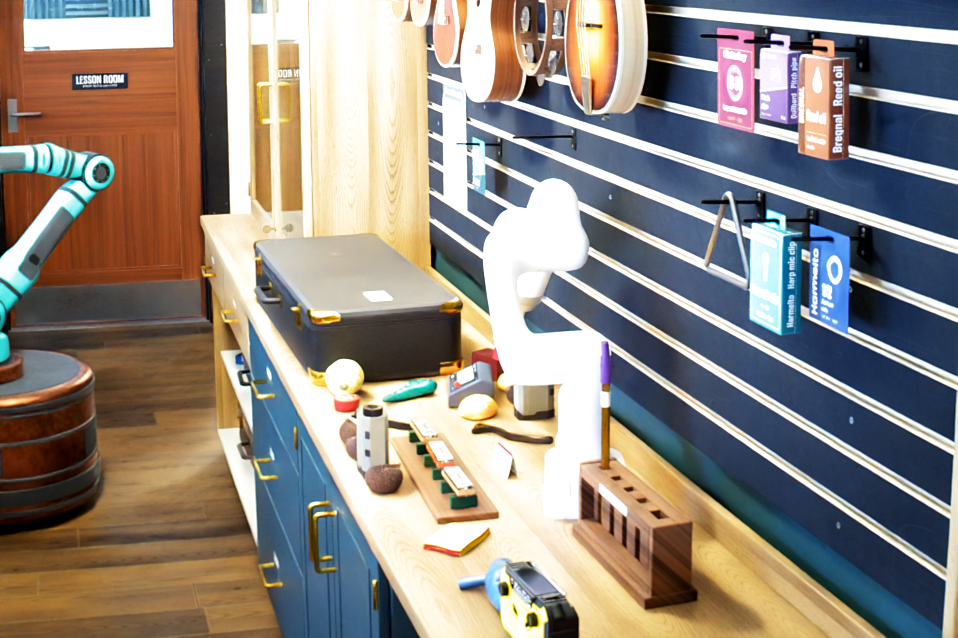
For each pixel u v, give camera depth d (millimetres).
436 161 3765
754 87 1904
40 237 4495
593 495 2138
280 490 3253
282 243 3640
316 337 2941
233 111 6790
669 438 2361
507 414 2742
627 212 2484
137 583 3871
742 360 2055
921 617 1619
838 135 1680
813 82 1709
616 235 2536
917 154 1613
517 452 2526
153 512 4405
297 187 4954
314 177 3774
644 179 2408
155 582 3881
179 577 3918
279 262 3415
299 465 2950
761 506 2033
